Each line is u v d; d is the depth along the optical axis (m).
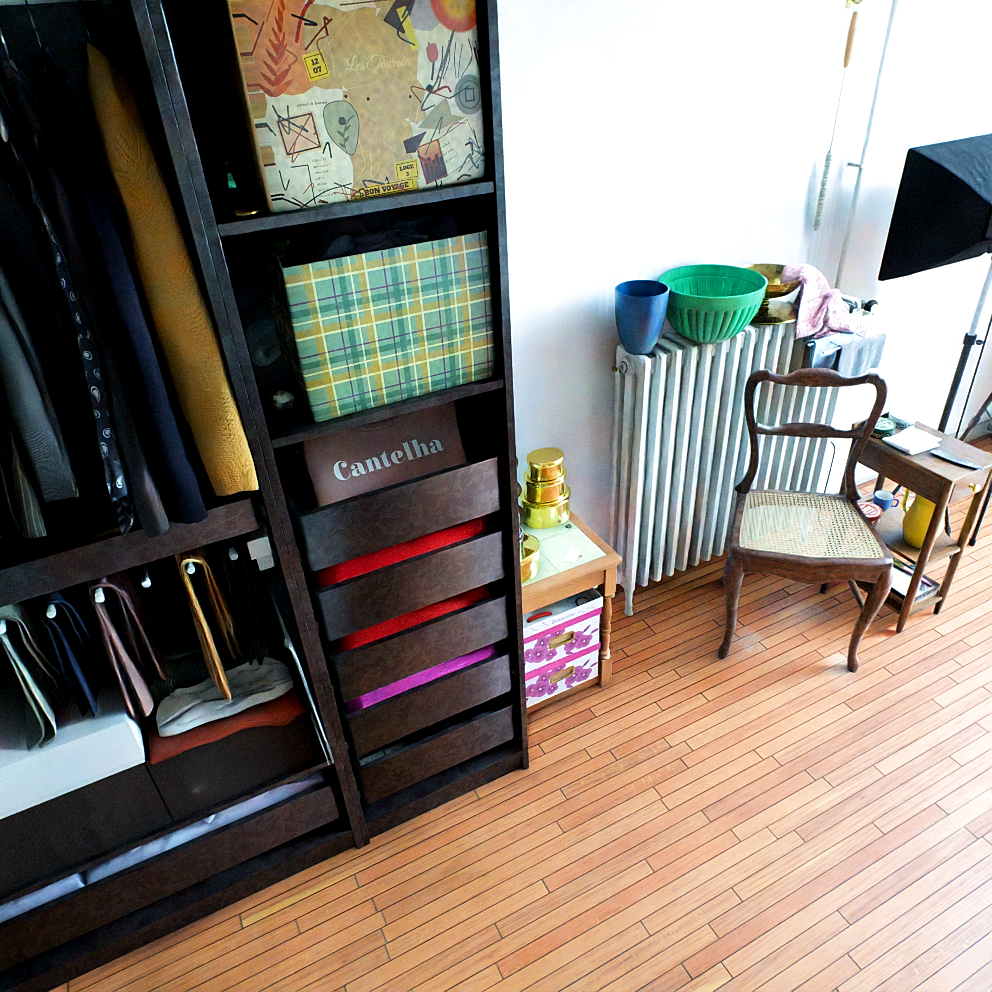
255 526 1.388
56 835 1.530
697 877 1.865
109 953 1.756
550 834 1.981
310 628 1.549
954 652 2.434
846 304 2.393
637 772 2.124
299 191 1.157
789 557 2.176
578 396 2.331
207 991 1.707
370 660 1.683
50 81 1.093
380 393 1.387
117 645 1.413
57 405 1.314
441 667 1.851
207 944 1.794
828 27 2.101
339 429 1.366
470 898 1.852
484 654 1.890
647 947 1.735
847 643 2.492
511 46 1.738
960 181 2.196
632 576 2.551
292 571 1.461
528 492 2.198
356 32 1.089
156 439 1.171
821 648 2.479
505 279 1.366
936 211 2.259
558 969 1.709
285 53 1.062
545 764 2.163
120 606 1.418
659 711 2.299
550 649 2.189
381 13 1.091
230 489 1.313
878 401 2.242
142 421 1.440
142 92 1.154
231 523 1.363
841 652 2.460
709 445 2.411
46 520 1.238
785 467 2.674
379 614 1.629
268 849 1.831
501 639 1.849
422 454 1.586
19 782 1.427
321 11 1.059
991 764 2.085
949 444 2.324
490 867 1.915
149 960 1.770
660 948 1.732
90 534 1.382
